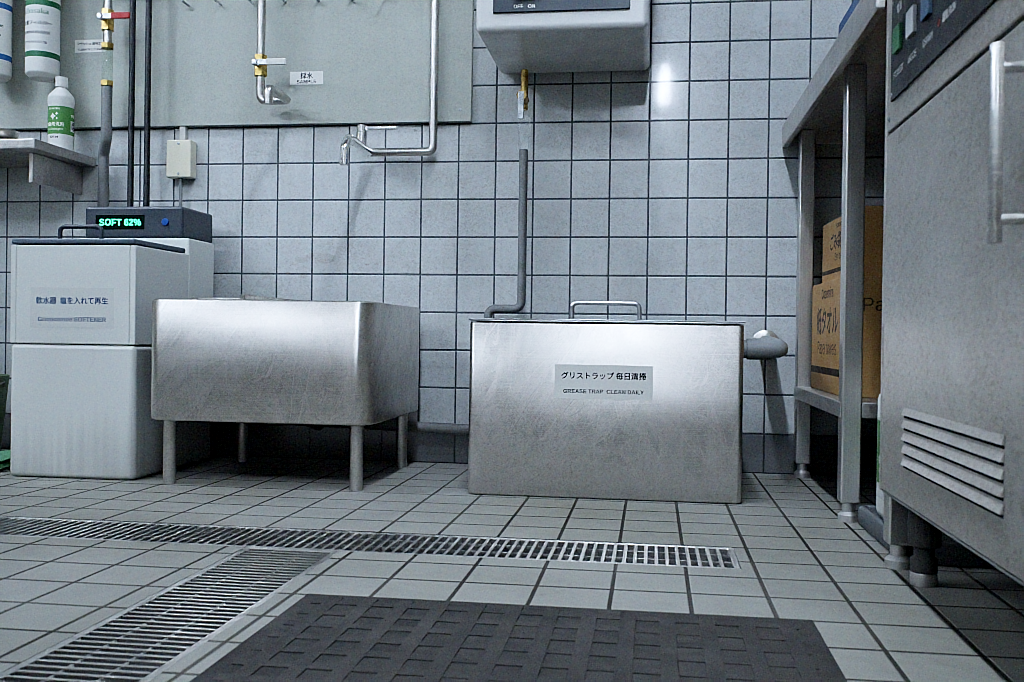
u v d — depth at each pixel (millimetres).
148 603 1208
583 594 1268
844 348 1795
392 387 2214
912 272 1236
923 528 1326
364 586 1292
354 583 1307
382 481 2215
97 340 2177
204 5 2617
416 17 2538
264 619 1137
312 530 1655
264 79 2540
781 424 2432
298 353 2061
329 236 2590
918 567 1333
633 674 958
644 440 1997
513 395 2034
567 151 2503
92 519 1722
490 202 2531
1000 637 1108
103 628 1096
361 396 2048
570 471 2018
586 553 1556
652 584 1324
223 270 2631
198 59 2620
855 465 1793
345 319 2047
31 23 2576
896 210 1322
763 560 1477
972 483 982
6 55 2622
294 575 1348
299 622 1109
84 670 962
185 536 1608
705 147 2455
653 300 2474
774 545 1586
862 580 1363
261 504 1896
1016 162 886
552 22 2146
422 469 2421
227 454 2631
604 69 2455
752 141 2439
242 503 1905
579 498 2020
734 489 1973
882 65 1799
